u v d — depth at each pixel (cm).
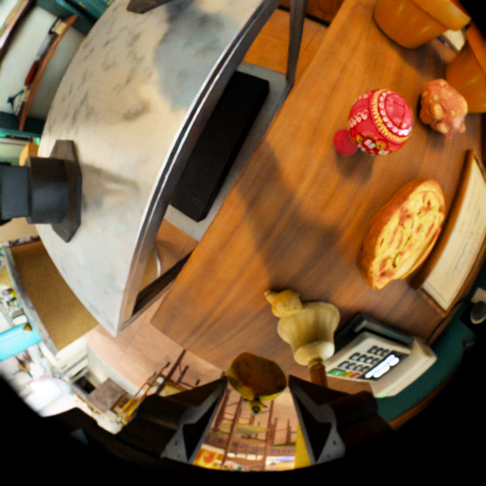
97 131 21.3
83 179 22.3
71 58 63.8
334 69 15.2
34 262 37.2
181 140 18.9
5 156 136.6
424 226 10.5
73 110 23.8
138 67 19.3
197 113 19.2
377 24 12.3
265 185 17.5
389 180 14.1
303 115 16.4
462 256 8.4
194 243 102.5
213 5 16.5
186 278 20.0
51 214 19.6
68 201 22.6
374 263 12.3
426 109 10.1
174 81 17.8
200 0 17.0
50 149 26.7
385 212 13.1
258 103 69.3
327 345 10.8
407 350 8.5
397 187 13.8
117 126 20.0
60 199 21.0
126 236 19.8
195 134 21.4
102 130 20.9
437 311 9.5
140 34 19.6
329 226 16.0
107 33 22.4
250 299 18.1
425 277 10.6
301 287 16.7
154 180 18.5
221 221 18.7
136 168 19.1
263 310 17.7
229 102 70.2
